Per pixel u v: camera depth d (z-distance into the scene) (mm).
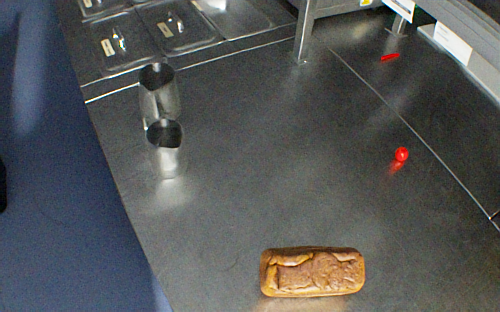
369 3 1229
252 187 814
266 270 626
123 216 1768
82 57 1053
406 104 999
